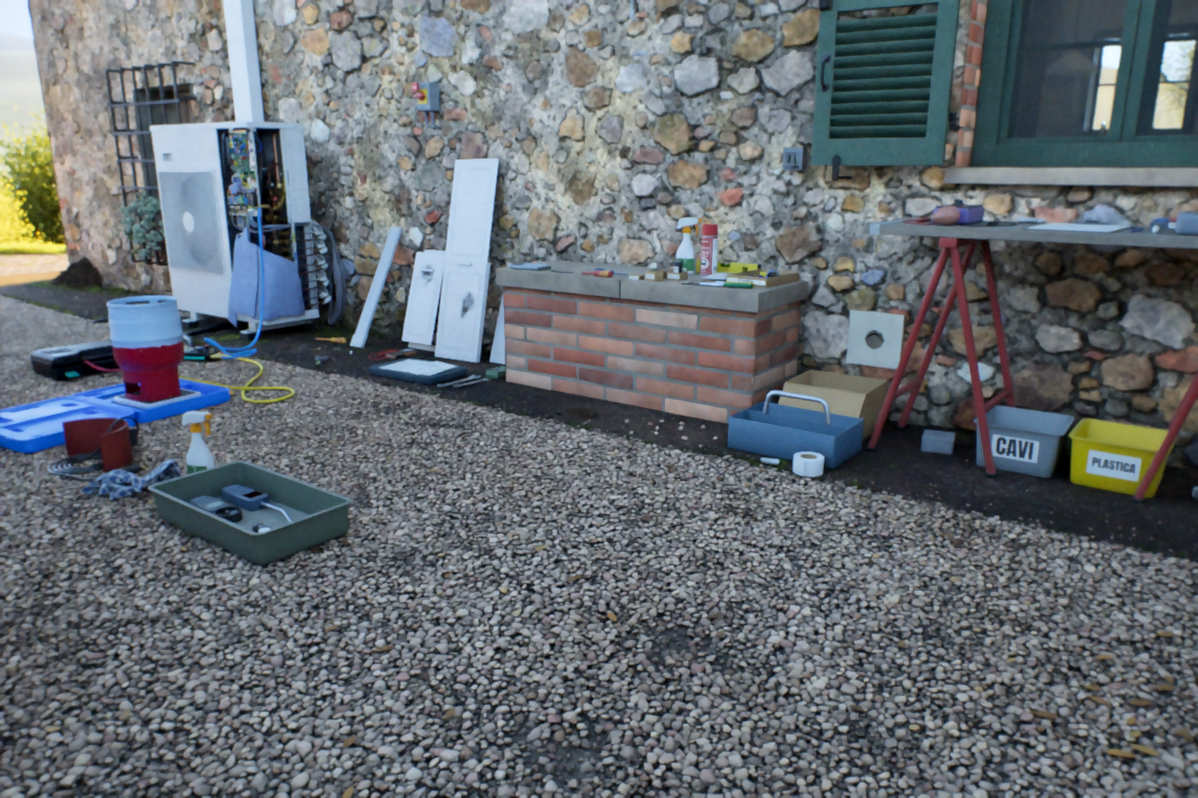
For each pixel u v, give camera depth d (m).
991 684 1.636
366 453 2.936
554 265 3.870
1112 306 2.802
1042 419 2.865
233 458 2.885
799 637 1.796
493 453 2.940
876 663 1.705
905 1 2.853
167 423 3.271
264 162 4.681
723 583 2.028
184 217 4.970
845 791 1.359
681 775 1.399
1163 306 2.723
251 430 3.197
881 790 1.356
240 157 4.650
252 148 4.587
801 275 3.393
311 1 4.754
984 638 1.796
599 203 3.912
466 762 1.424
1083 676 1.674
